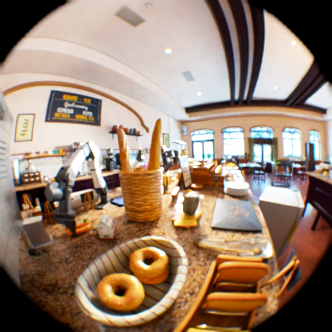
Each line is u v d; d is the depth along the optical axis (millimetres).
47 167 1642
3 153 86
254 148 5061
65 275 133
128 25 945
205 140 6986
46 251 183
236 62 1817
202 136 7115
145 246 278
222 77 2741
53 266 140
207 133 6892
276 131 4091
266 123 4429
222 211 517
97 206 643
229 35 877
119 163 3147
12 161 765
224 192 818
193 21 839
